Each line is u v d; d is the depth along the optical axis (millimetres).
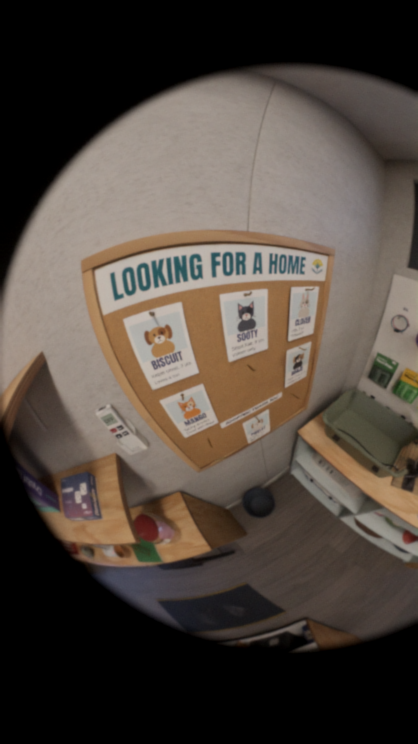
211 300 259
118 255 107
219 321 290
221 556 422
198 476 475
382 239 560
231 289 275
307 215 296
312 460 1008
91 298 100
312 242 350
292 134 117
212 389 350
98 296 112
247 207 215
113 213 65
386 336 724
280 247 293
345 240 421
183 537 244
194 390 303
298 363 521
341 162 228
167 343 226
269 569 468
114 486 129
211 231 188
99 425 164
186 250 185
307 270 373
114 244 99
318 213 309
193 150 71
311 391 750
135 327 175
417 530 288
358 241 465
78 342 106
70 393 99
